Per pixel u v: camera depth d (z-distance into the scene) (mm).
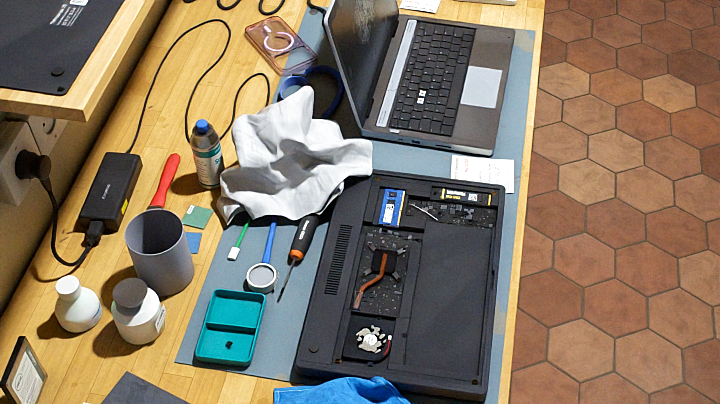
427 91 1491
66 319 1186
